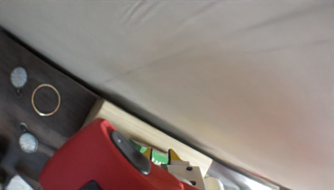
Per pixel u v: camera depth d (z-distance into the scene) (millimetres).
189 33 90
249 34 69
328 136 101
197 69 121
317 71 63
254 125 159
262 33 65
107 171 122
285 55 68
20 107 457
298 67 69
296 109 98
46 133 479
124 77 237
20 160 452
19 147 453
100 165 123
